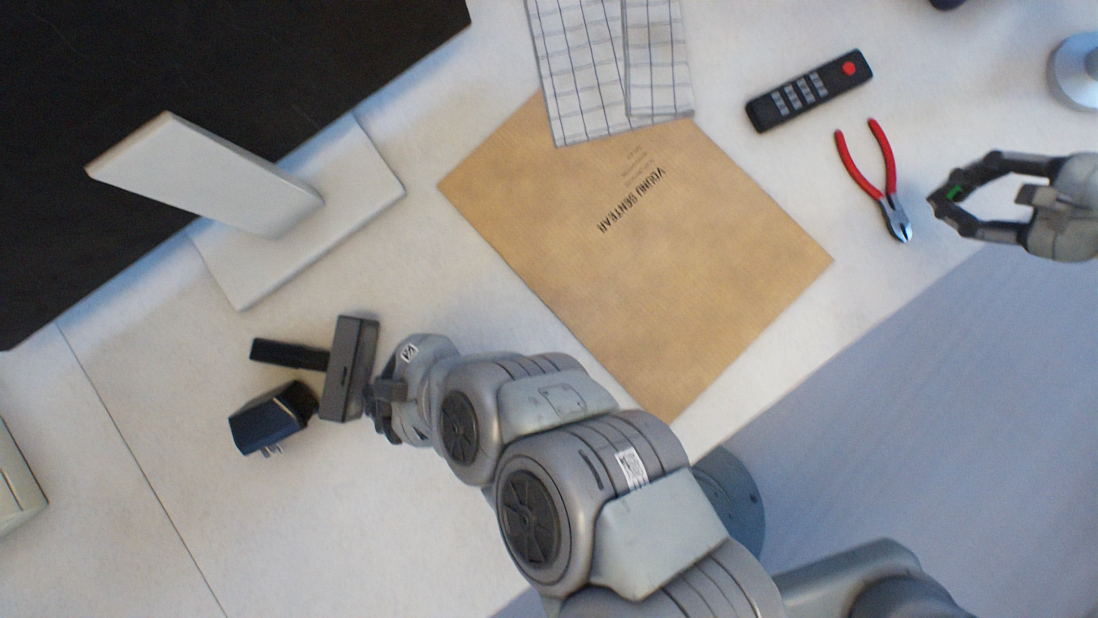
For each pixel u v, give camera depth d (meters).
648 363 0.602
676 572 0.211
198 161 0.443
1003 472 1.571
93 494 0.614
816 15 0.645
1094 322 1.607
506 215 0.627
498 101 0.648
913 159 0.621
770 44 0.643
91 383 0.630
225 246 0.622
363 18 0.440
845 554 0.799
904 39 0.637
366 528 0.599
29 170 0.362
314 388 0.618
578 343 0.612
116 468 0.617
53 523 0.612
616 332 0.608
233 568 0.599
